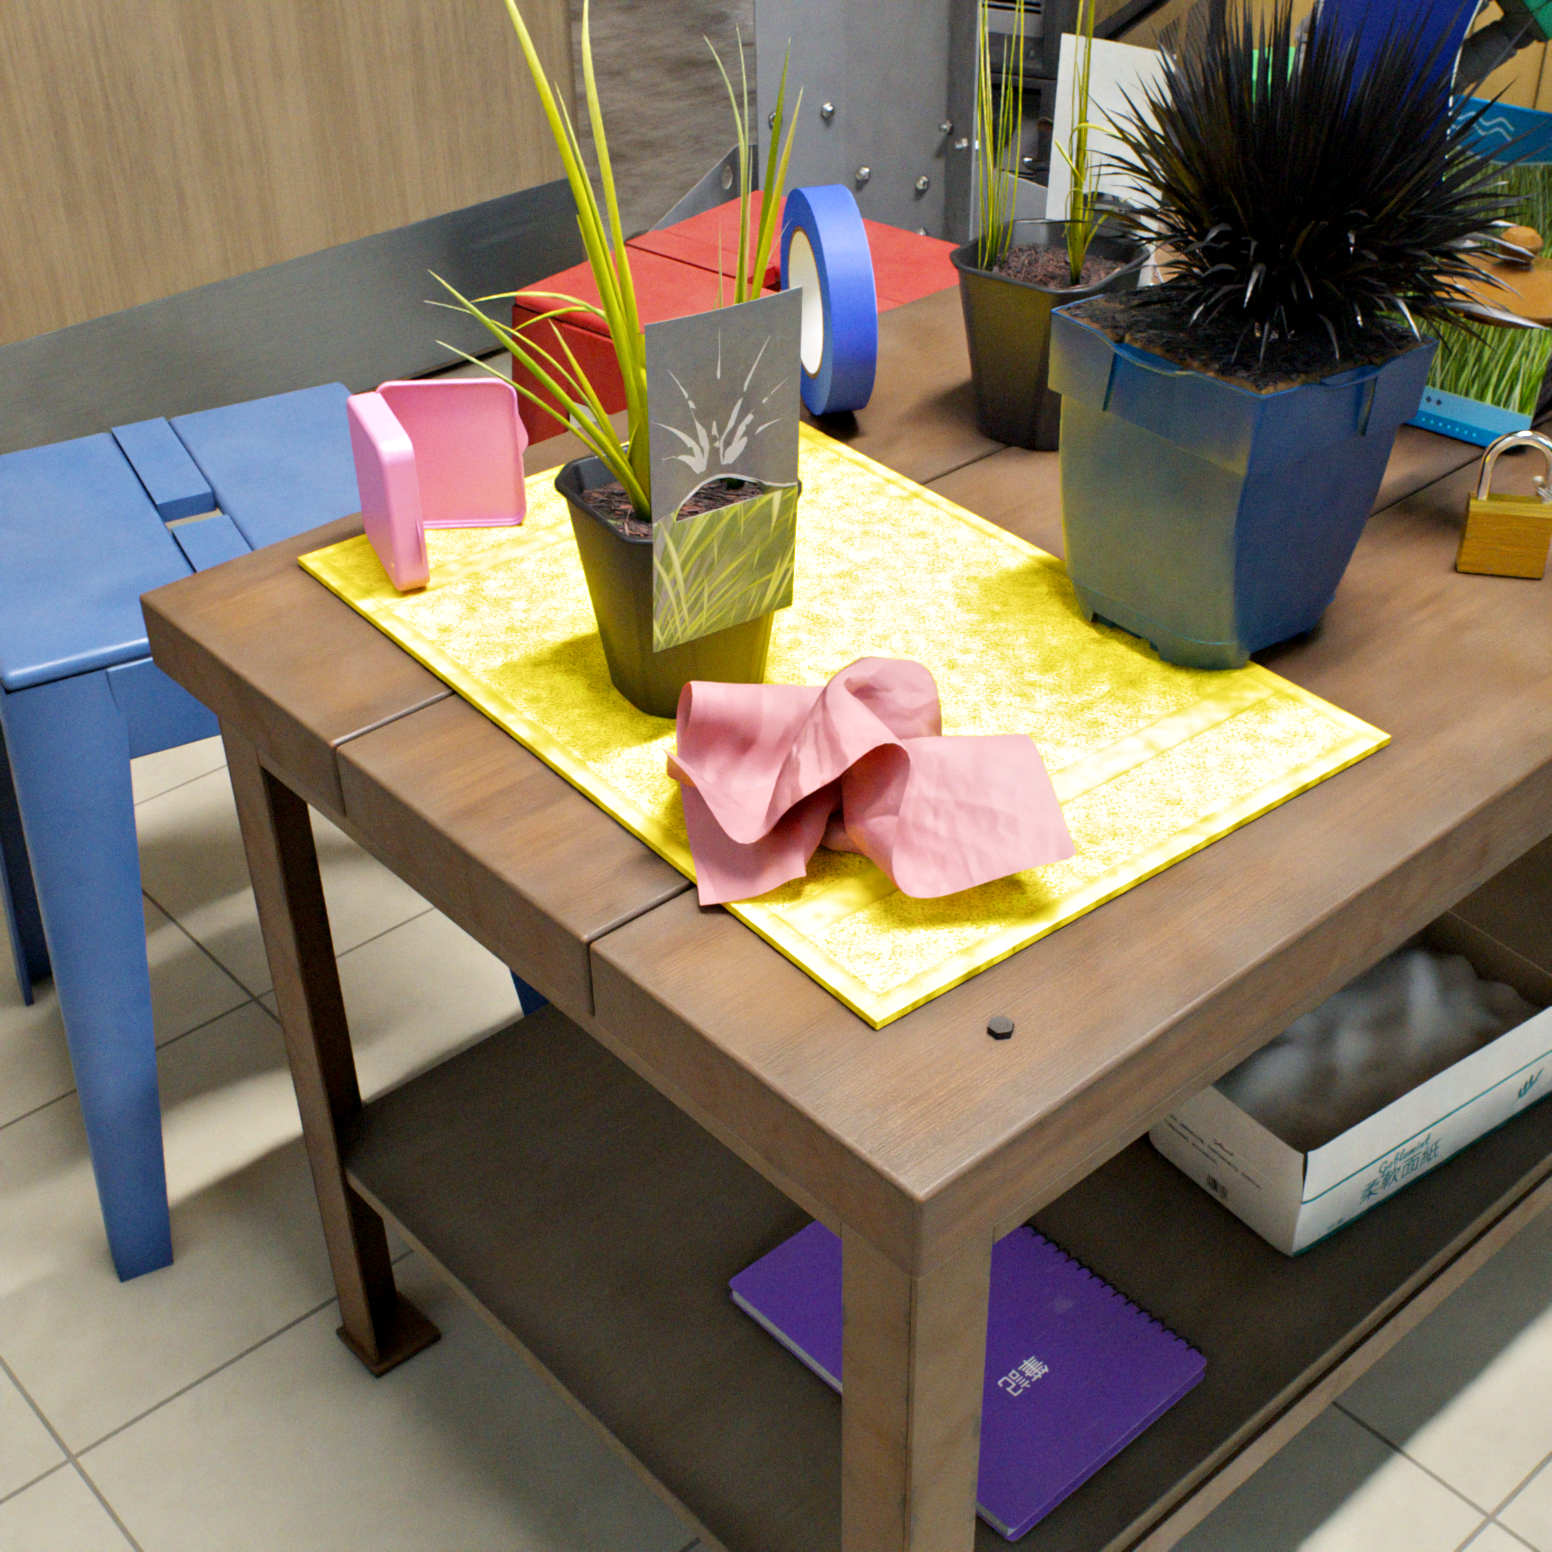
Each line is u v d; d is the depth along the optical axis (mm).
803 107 2378
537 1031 1312
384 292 2444
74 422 2251
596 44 3709
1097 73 1098
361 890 1726
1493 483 1096
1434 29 858
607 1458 1264
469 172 2452
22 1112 1519
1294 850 840
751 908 809
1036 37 2396
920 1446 812
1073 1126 740
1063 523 964
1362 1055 1232
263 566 1049
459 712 936
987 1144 710
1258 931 799
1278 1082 1220
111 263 2203
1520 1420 1273
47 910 1241
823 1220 788
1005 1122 718
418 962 1649
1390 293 823
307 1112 1218
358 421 996
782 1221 1177
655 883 831
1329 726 904
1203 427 867
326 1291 1375
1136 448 908
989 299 1096
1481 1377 1300
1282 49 854
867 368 1119
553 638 977
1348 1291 1128
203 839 1788
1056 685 935
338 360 2441
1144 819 852
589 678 948
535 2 2413
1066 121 1120
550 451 1149
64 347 2207
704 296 1584
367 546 1054
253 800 1078
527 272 2570
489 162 2465
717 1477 1039
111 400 2269
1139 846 837
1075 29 2360
